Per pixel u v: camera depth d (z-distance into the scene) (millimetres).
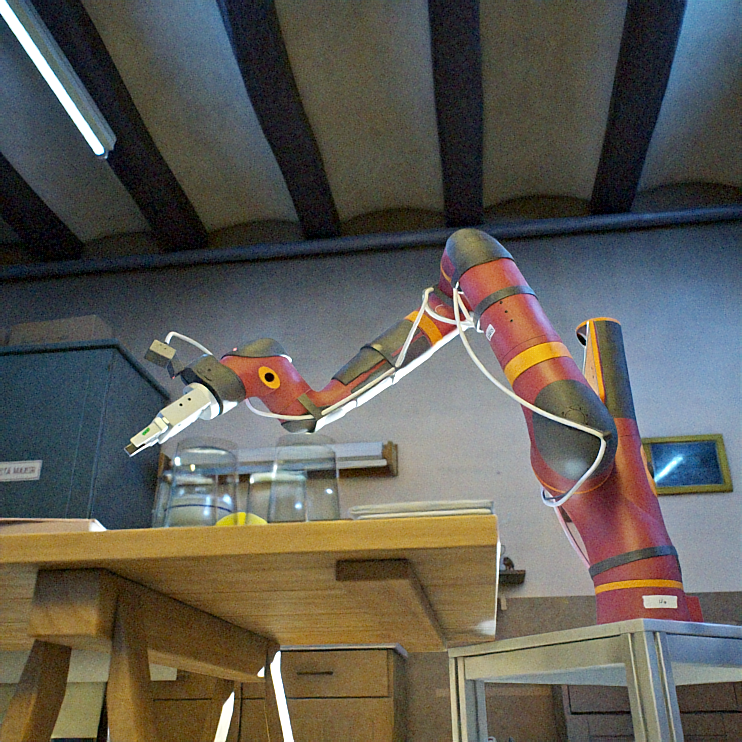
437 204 3657
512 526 3024
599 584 1275
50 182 3520
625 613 1216
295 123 2972
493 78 2971
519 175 3529
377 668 2479
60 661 830
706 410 3115
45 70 2584
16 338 3239
